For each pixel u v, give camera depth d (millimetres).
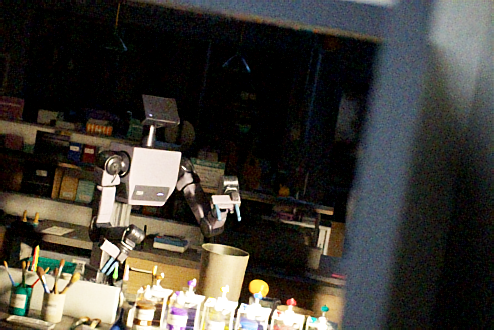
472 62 2037
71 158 8799
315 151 14422
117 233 5077
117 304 4664
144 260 6272
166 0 2085
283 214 8720
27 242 6669
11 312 4324
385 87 1001
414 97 998
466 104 2042
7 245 6347
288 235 6898
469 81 2040
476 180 1728
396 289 2073
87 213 6824
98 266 5443
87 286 4438
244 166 10691
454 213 1972
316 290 6163
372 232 1009
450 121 2047
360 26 2051
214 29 14473
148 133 5320
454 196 2026
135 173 5218
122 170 5191
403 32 997
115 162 5144
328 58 14344
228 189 5106
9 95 14792
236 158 10437
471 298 1544
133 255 6257
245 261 4771
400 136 1001
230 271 4725
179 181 5454
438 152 2052
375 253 1009
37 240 6882
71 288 4445
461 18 2035
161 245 6416
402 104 1000
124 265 6306
